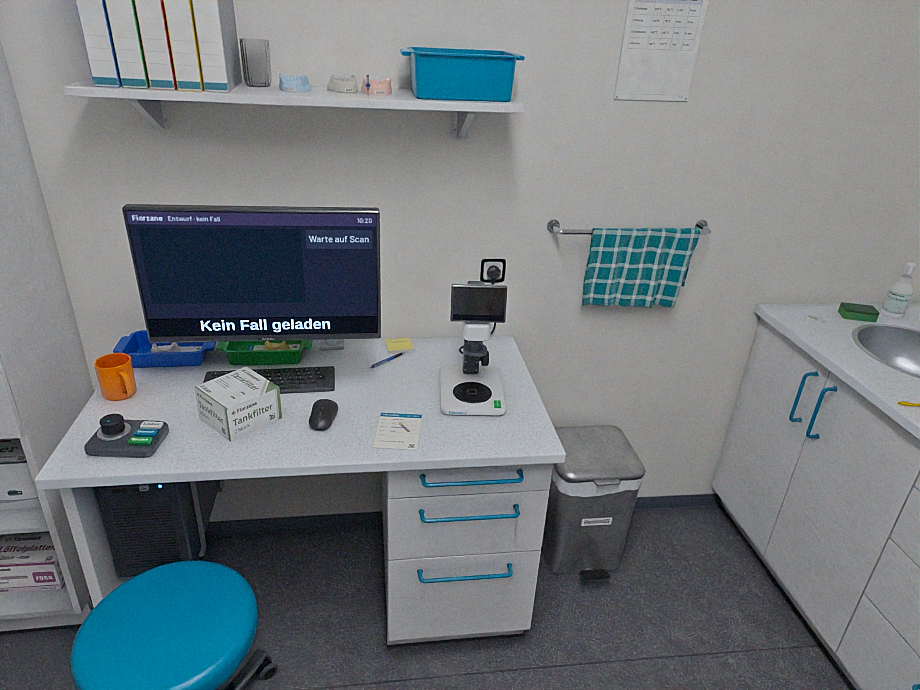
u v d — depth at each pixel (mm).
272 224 1466
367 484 2279
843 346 1884
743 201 1965
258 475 1446
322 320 1592
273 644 1919
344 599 2070
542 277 1994
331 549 2253
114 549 1638
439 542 1678
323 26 1601
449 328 2034
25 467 1734
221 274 1505
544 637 1981
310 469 1457
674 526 2435
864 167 1966
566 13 1659
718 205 1960
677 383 2251
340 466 1464
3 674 1814
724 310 2137
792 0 1719
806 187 1971
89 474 1397
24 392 1582
